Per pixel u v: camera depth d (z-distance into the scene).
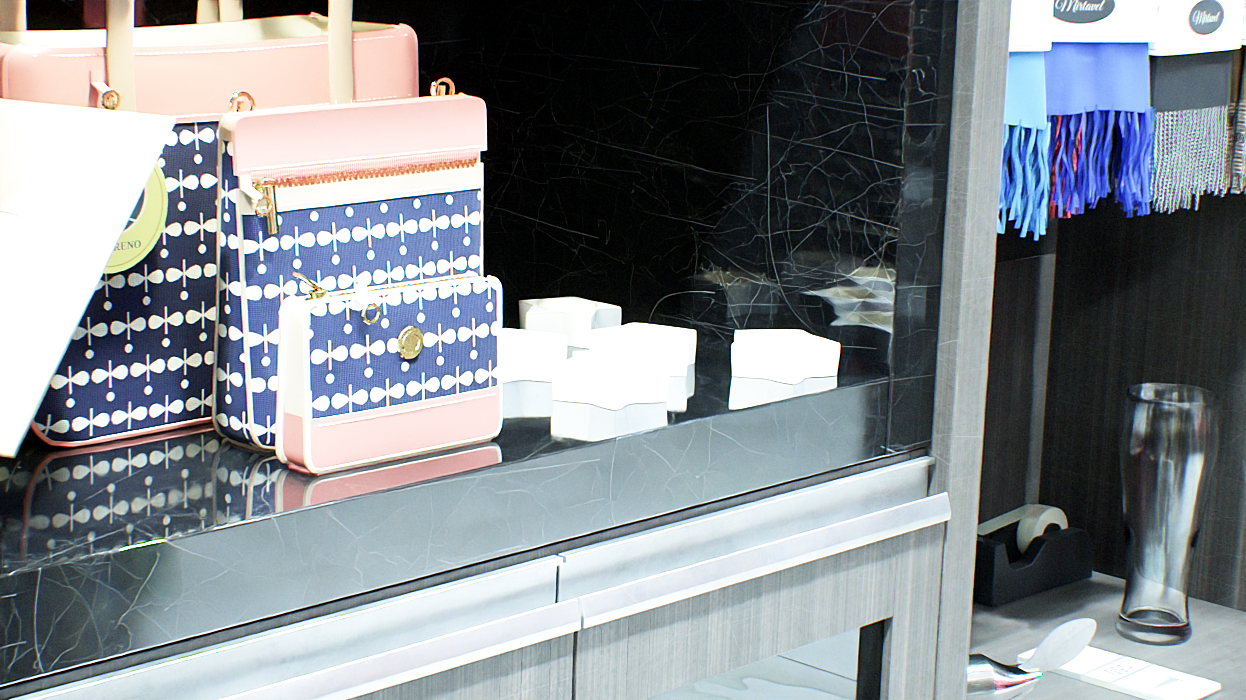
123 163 1.321
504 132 1.915
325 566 1.351
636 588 1.511
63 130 1.344
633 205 1.833
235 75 1.481
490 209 1.936
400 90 1.575
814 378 1.675
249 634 1.326
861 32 1.671
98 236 1.296
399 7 1.870
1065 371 2.441
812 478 1.655
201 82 1.464
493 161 1.927
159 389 1.469
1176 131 2.030
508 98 1.907
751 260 1.762
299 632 1.340
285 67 1.508
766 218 1.748
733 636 1.590
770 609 1.613
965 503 1.753
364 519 1.366
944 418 1.731
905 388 1.705
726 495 1.586
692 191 1.791
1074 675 2.140
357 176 1.464
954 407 1.725
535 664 1.461
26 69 1.380
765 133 1.738
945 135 1.689
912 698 1.746
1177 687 2.110
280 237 1.427
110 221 1.300
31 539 1.261
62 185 1.322
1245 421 2.313
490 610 1.450
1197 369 2.340
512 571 1.451
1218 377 2.326
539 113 1.886
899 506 1.695
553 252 1.895
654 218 1.820
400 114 1.485
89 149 1.332
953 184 1.701
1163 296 2.355
